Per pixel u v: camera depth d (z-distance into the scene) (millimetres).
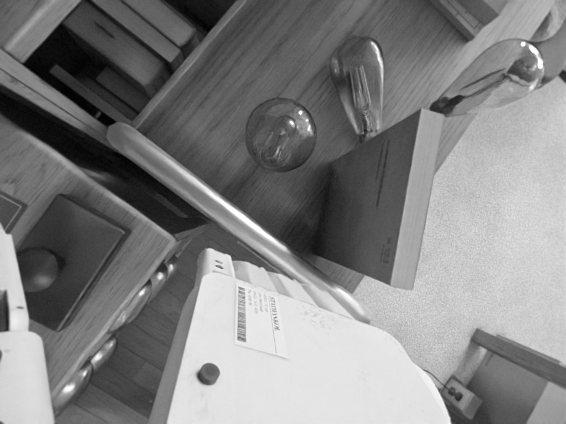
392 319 1280
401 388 89
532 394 1119
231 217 242
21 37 211
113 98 509
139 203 450
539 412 1092
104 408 1085
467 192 1349
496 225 1374
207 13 643
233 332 78
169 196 1130
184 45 472
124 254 303
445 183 1330
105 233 280
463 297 1341
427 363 1307
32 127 426
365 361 93
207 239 1153
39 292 270
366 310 270
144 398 1109
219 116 369
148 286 401
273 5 382
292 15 386
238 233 245
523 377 1178
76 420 1068
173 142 359
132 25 457
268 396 65
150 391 1113
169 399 63
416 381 96
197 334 72
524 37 443
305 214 384
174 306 1130
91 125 345
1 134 285
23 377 54
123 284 302
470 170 1353
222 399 60
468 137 1352
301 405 67
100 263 279
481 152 1364
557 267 1432
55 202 272
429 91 416
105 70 511
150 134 355
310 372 78
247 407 61
